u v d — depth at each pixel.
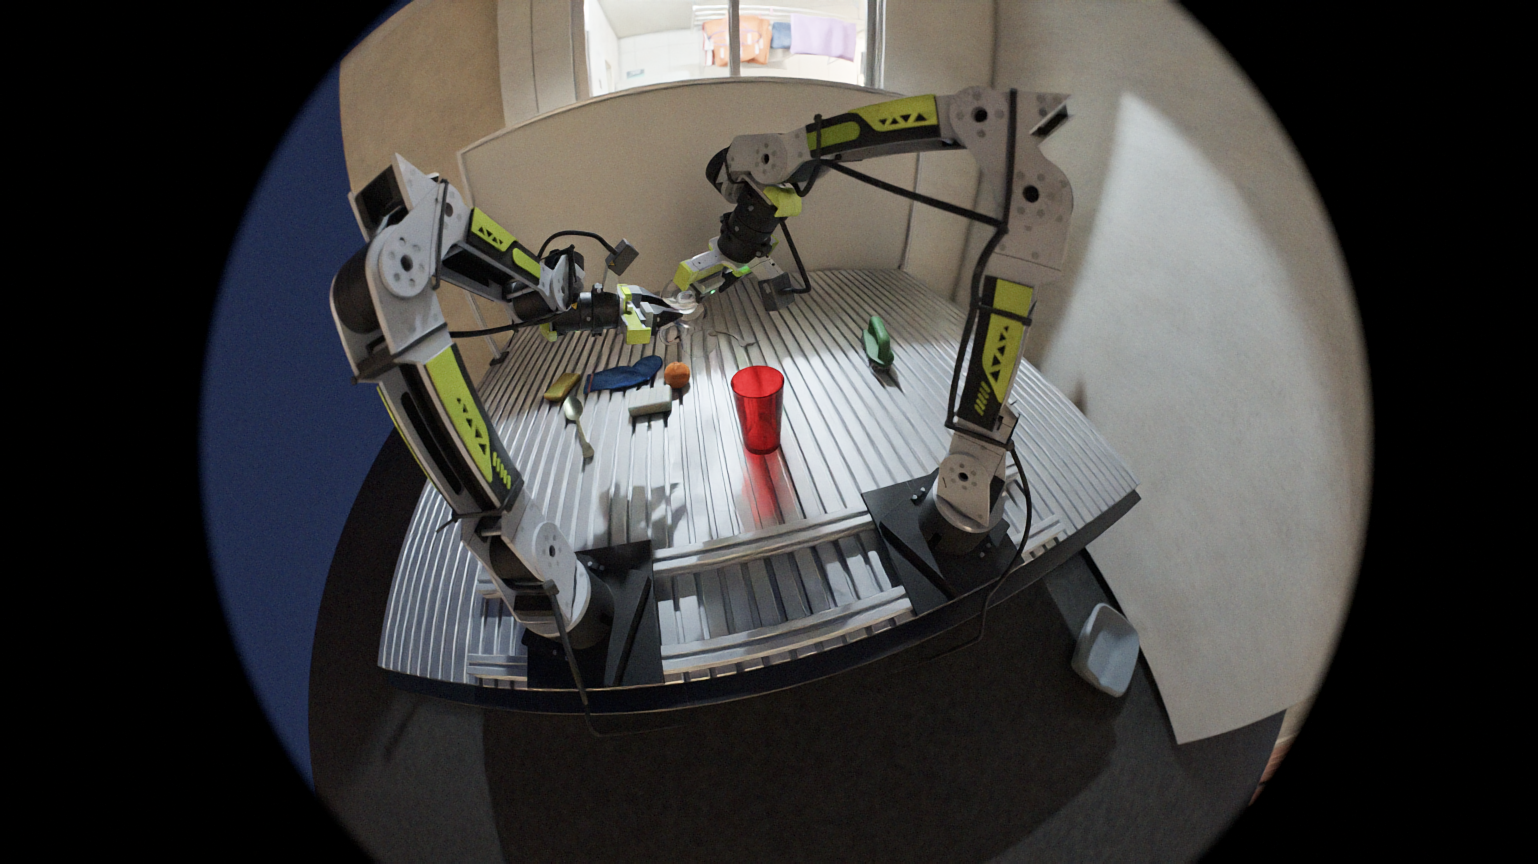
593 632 0.288
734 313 0.949
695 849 0.491
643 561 0.389
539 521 0.251
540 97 0.553
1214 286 0.371
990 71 0.733
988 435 0.273
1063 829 0.357
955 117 0.139
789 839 0.535
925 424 0.627
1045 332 1.142
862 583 0.408
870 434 0.594
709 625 0.370
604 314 0.404
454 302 1.190
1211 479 0.496
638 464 0.546
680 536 0.455
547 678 0.271
